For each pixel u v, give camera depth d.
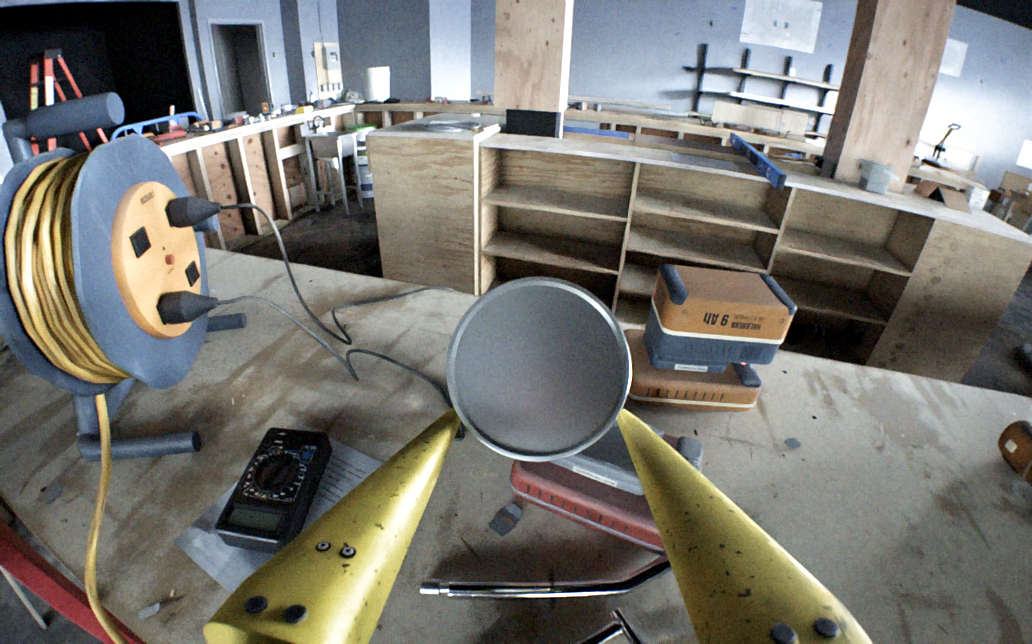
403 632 0.273
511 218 2.352
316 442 0.396
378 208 2.177
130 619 0.246
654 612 0.285
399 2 5.538
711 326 0.430
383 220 2.204
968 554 0.281
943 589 0.260
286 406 0.472
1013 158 4.815
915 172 2.816
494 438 0.163
